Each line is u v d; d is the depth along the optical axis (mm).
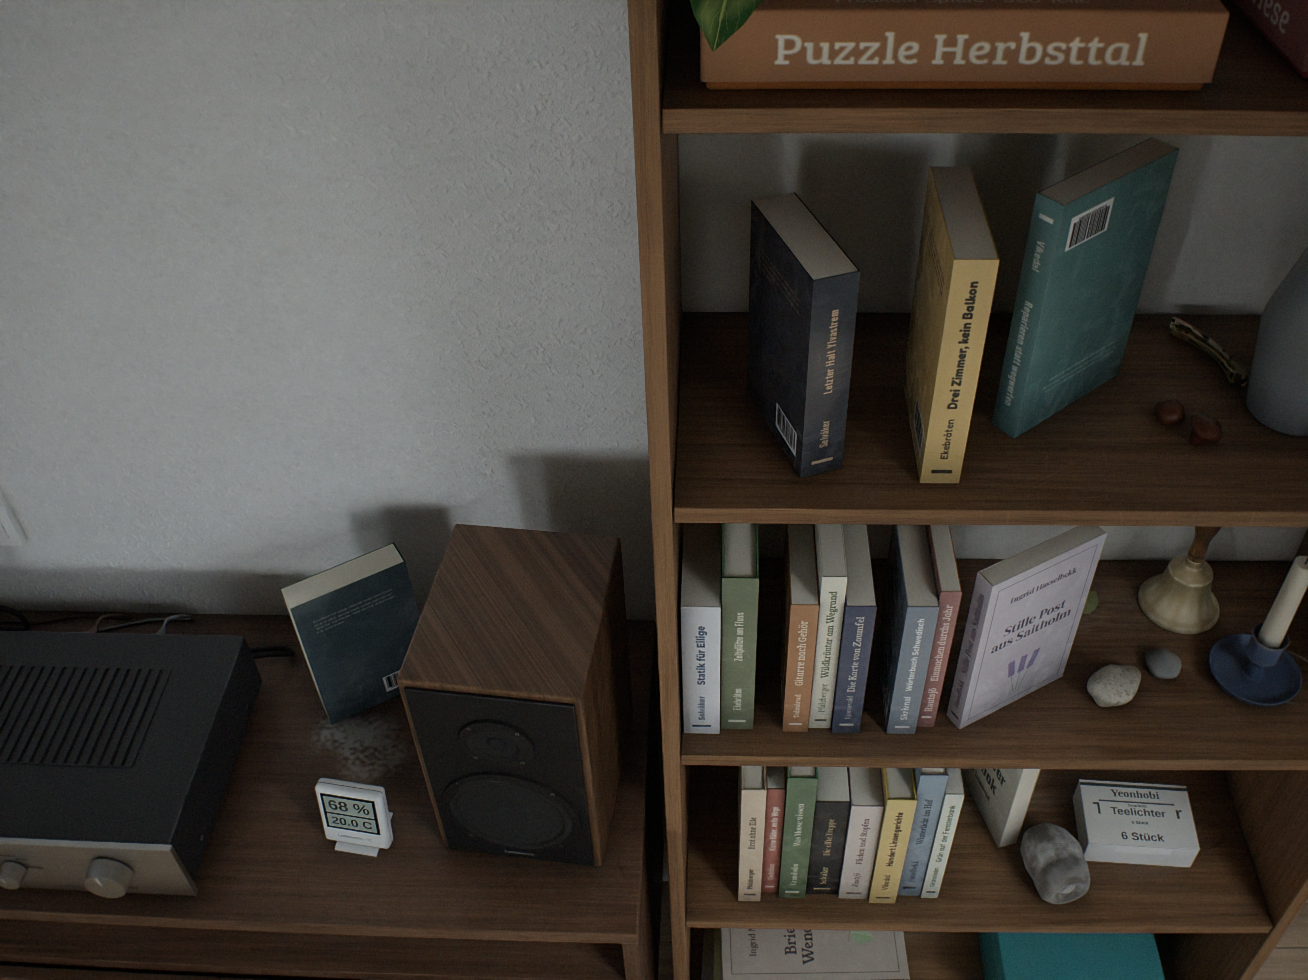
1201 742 1129
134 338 1169
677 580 1043
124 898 1168
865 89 716
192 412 1230
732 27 559
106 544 1370
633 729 1302
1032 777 1317
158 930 1308
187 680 1252
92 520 1344
